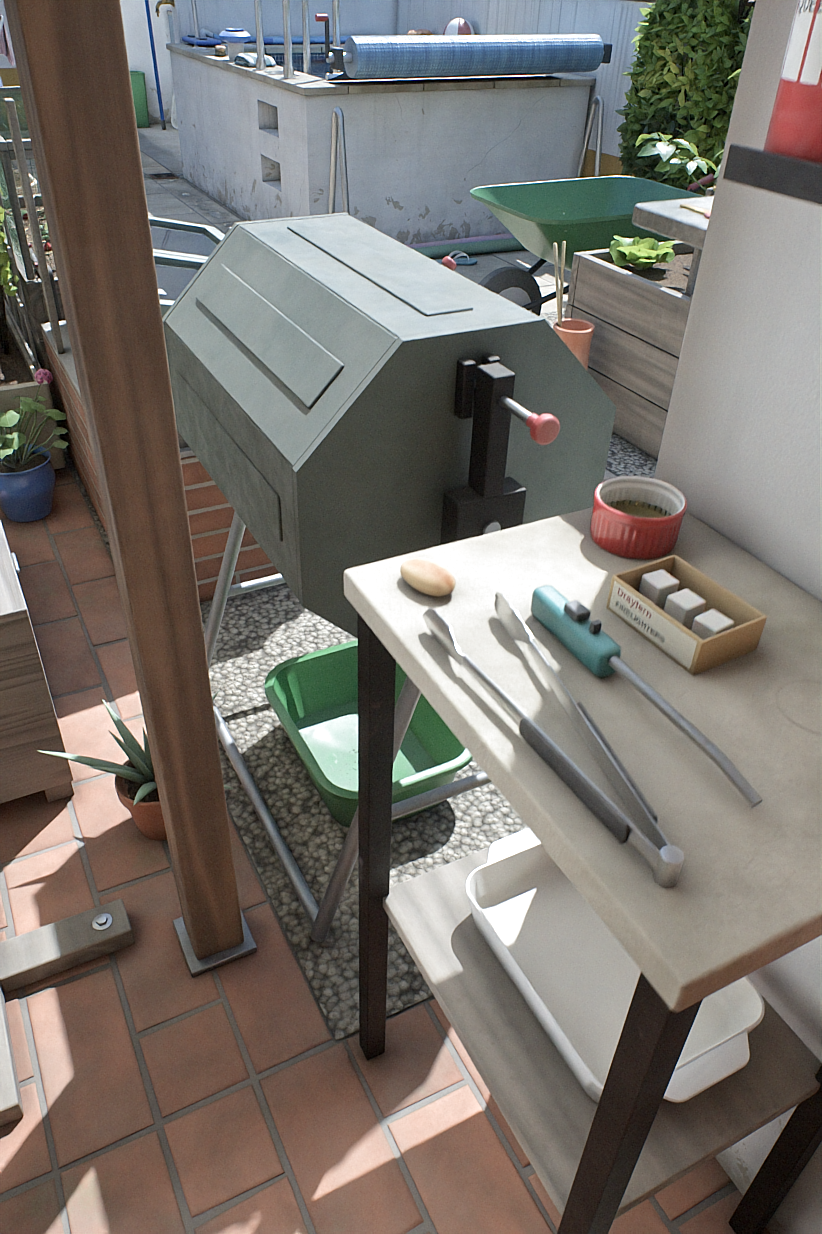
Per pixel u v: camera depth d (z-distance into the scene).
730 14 3.872
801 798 0.635
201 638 1.100
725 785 0.643
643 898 0.564
